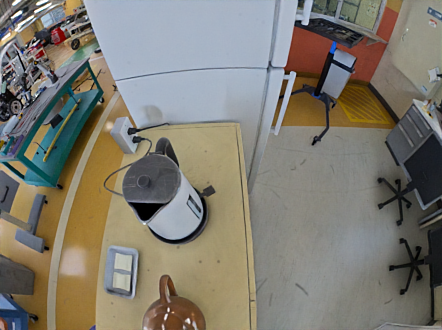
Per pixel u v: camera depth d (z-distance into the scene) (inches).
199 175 21.90
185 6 14.08
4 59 318.62
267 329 31.86
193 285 14.63
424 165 28.75
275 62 19.68
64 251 42.79
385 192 51.40
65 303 31.85
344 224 47.05
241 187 20.85
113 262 15.47
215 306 13.35
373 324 25.25
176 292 13.36
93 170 62.53
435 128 34.04
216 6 14.24
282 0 13.38
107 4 12.38
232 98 24.48
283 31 16.25
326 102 73.50
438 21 22.59
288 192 55.25
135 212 10.89
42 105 46.11
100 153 67.51
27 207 50.98
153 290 14.16
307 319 32.01
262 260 43.65
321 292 36.09
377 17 55.79
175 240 16.88
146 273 15.18
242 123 28.68
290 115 76.32
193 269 15.59
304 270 40.70
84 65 66.29
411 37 43.40
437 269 16.06
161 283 11.72
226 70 20.78
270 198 54.44
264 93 24.25
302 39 76.68
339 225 47.11
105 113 83.23
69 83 58.18
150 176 11.96
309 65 89.43
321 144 66.21
